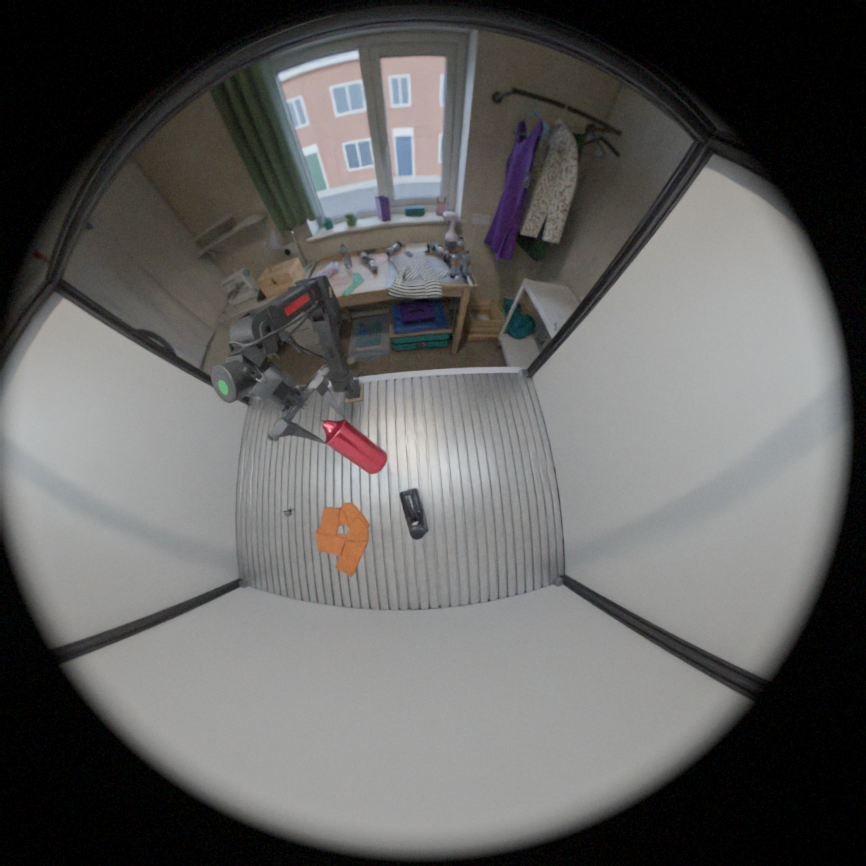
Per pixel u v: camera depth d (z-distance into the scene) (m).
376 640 0.352
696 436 0.159
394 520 0.593
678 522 0.177
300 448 0.674
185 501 0.384
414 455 0.655
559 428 0.588
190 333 0.804
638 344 0.258
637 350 0.264
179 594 0.254
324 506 0.610
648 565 0.219
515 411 0.692
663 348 0.204
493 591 0.506
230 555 0.509
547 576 0.506
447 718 0.136
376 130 0.440
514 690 0.169
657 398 0.235
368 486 0.628
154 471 0.293
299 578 0.533
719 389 0.113
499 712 0.132
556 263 1.091
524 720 0.106
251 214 0.662
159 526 0.273
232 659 0.177
